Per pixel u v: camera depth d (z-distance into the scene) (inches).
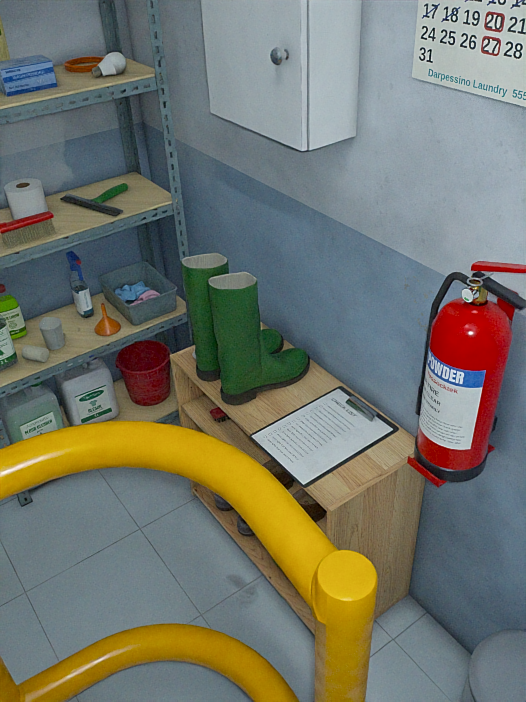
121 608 79.39
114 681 72.32
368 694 70.08
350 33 51.35
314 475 62.37
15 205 79.55
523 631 59.96
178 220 92.74
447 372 48.54
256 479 40.15
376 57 51.51
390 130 53.22
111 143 89.09
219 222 83.00
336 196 62.02
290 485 70.97
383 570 71.76
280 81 52.86
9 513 91.86
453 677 71.14
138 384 99.49
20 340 89.56
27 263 90.04
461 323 46.71
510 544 60.44
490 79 43.88
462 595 70.00
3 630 77.73
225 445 42.77
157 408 102.31
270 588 80.73
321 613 34.07
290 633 75.94
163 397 102.95
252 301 64.77
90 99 71.94
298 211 68.01
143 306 89.98
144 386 99.72
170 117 78.39
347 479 62.04
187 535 87.60
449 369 48.28
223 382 69.72
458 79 45.92
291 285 74.60
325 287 69.21
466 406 49.51
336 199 62.19
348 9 50.20
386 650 73.86
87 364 95.92
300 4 47.69
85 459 43.76
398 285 59.58
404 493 66.05
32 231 78.61
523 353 50.65
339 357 72.09
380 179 56.30
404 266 57.97
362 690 38.52
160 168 91.14
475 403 49.33
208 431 78.96
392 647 74.10
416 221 54.69
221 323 64.67
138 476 96.41
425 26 46.50
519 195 45.62
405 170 53.53
